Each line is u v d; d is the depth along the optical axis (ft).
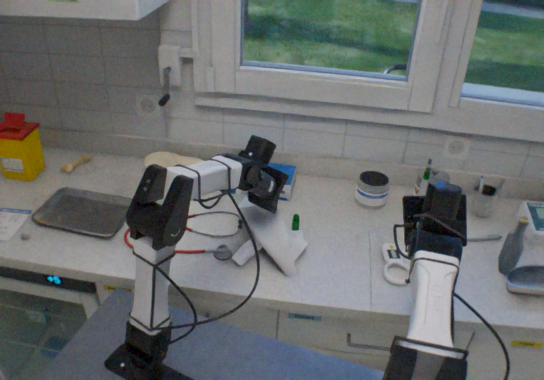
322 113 4.951
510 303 3.890
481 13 26.617
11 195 4.850
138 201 2.758
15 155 4.885
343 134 5.144
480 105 4.666
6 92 5.408
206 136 5.380
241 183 3.347
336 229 4.649
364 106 4.845
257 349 3.521
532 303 3.893
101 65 5.067
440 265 2.239
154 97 5.190
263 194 3.787
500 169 5.101
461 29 4.288
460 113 4.737
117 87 5.189
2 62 5.196
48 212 4.630
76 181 5.128
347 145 5.206
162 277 2.907
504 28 23.998
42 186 5.017
